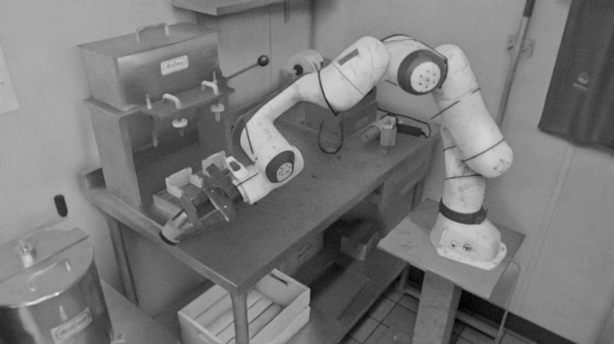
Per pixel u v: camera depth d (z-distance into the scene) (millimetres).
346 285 2129
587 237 1828
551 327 2079
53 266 1131
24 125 1358
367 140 1793
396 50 1096
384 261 2282
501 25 1722
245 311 1293
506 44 1737
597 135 1598
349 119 1824
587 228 1814
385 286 2143
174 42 1337
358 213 2535
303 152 1775
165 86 1365
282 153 1135
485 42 1780
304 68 1925
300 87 1132
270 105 1168
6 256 1212
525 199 1923
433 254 1411
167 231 1149
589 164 1720
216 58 1482
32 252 1188
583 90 1554
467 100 1163
